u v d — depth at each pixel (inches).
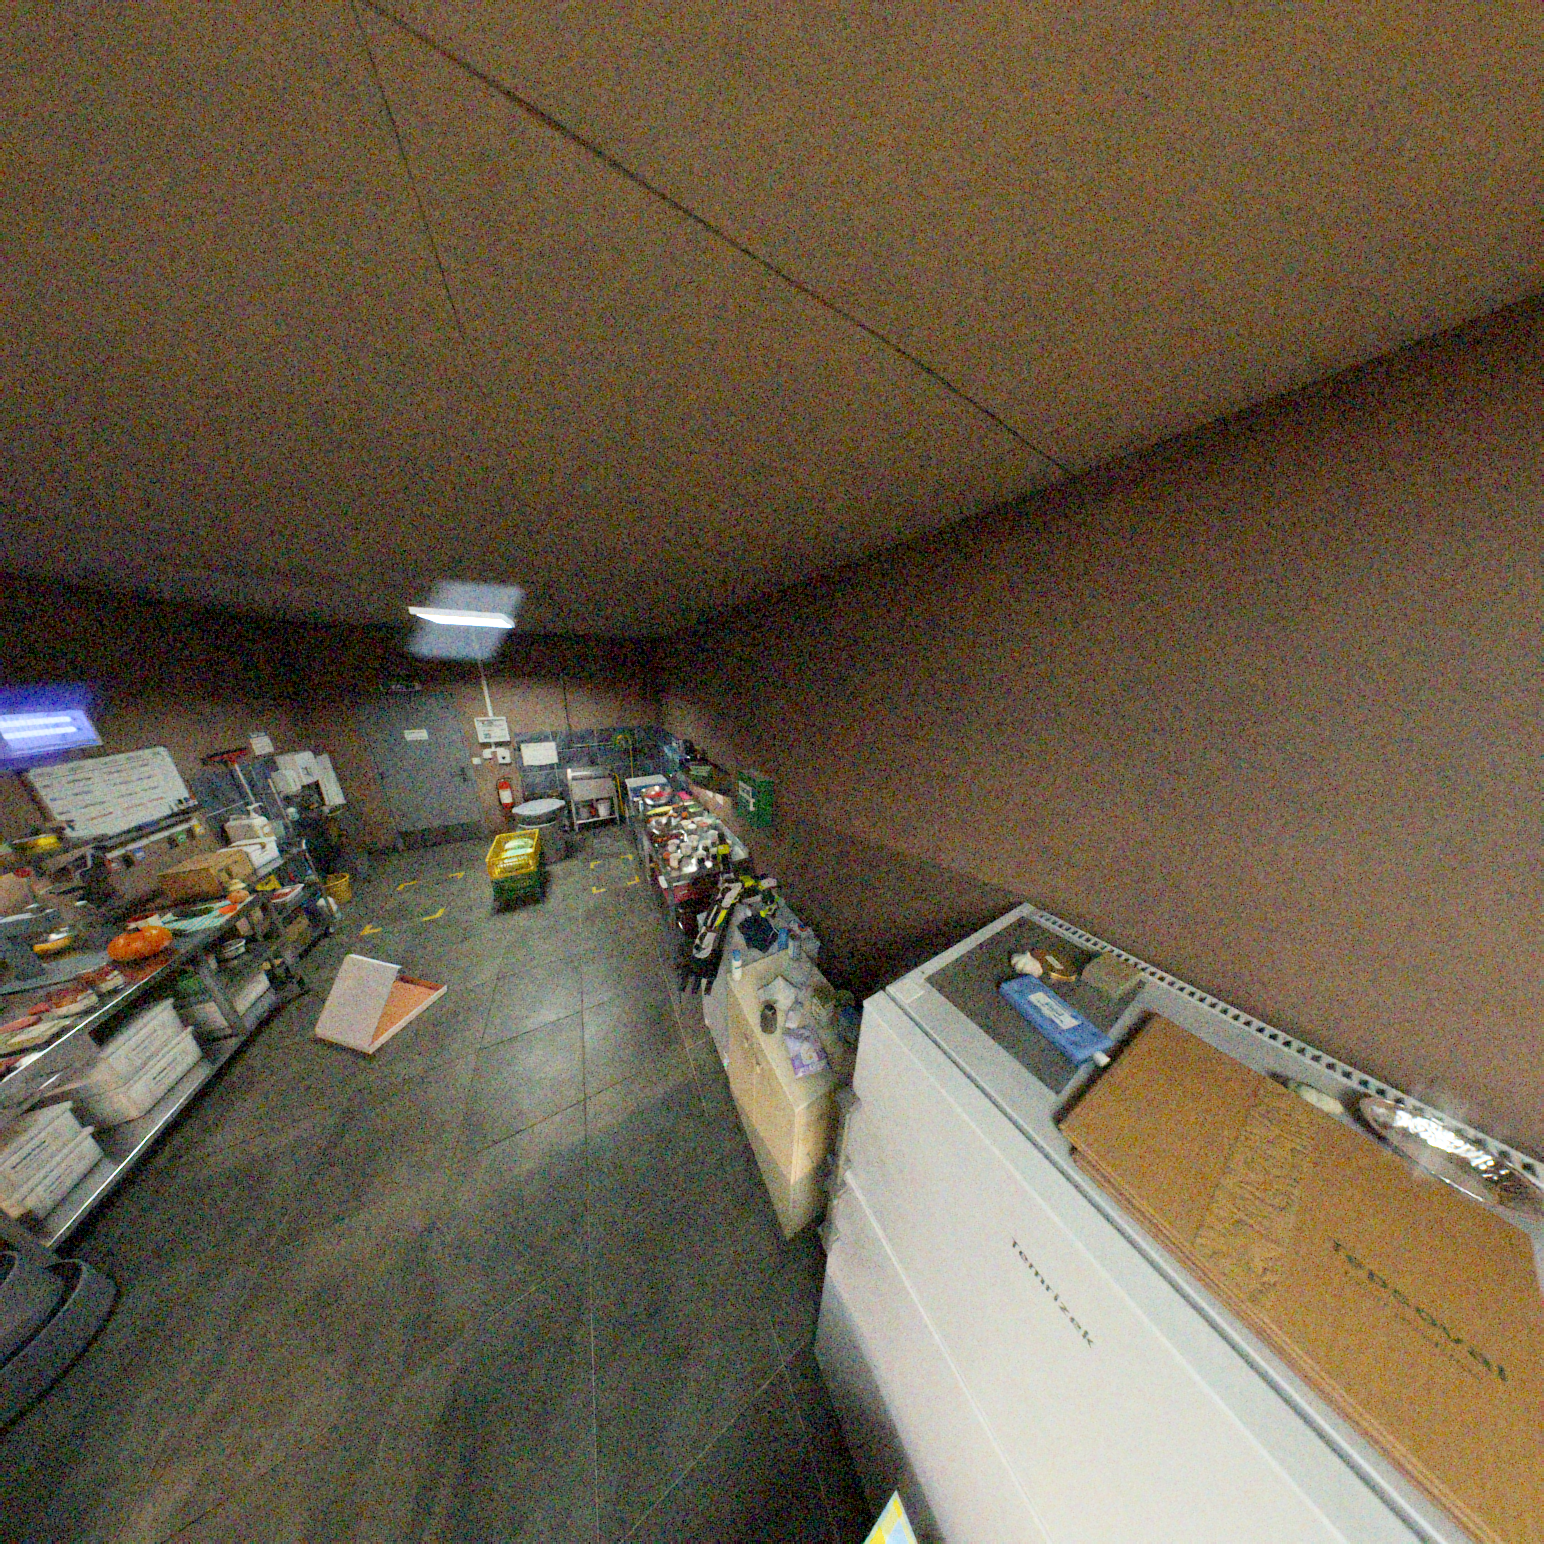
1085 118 11.35
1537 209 13.12
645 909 135.10
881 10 9.55
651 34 9.97
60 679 75.58
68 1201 51.55
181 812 93.29
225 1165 61.45
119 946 63.47
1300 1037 24.31
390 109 11.34
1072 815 35.03
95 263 15.70
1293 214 13.53
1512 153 11.76
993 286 16.45
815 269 15.93
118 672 85.69
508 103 11.22
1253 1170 16.47
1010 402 23.48
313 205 13.74
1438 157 11.91
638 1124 69.68
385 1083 75.12
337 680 147.59
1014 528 36.46
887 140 11.95
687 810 144.76
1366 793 21.19
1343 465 20.59
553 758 196.34
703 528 45.46
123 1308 46.97
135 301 17.37
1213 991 27.79
